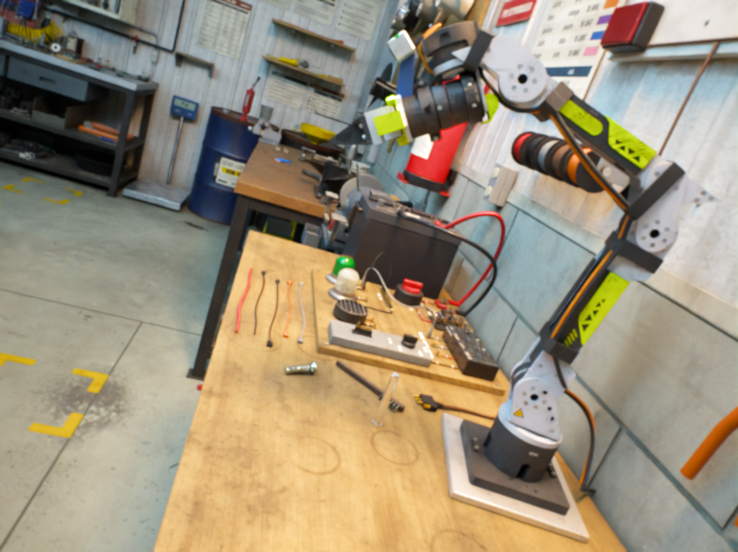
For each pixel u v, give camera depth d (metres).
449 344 1.128
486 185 1.545
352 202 1.761
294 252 1.453
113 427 1.889
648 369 0.787
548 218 1.169
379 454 0.738
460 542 0.631
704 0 0.852
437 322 1.237
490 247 1.413
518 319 1.178
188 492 0.567
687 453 0.688
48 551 1.396
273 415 0.742
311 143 4.355
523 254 1.233
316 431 0.740
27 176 4.014
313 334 1.020
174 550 0.498
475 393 1.014
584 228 1.032
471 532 0.653
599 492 0.816
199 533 0.524
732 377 0.657
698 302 0.733
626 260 0.663
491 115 0.667
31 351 2.129
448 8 2.093
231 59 4.635
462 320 1.386
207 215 4.462
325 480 0.654
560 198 1.157
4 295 2.435
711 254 0.743
